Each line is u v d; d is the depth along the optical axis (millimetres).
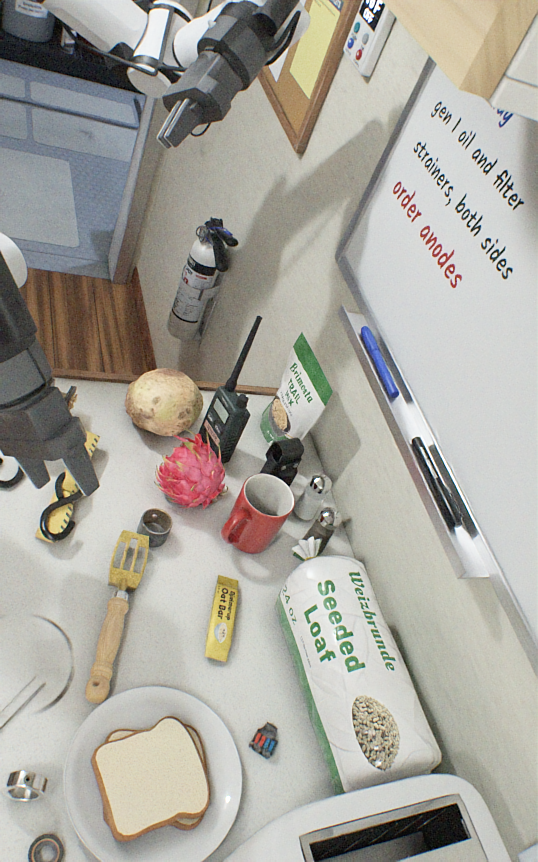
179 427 1132
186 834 786
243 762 869
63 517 990
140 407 1107
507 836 823
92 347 2365
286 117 1458
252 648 977
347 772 832
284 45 1031
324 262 1308
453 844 692
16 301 724
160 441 1172
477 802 731
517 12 313
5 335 735
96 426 1145
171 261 2222
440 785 730
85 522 1018
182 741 828
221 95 947
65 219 2792
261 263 1575
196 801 790
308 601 935
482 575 845
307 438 1303
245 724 902
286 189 1477
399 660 900
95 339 2396
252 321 1602
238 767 843
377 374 1045
